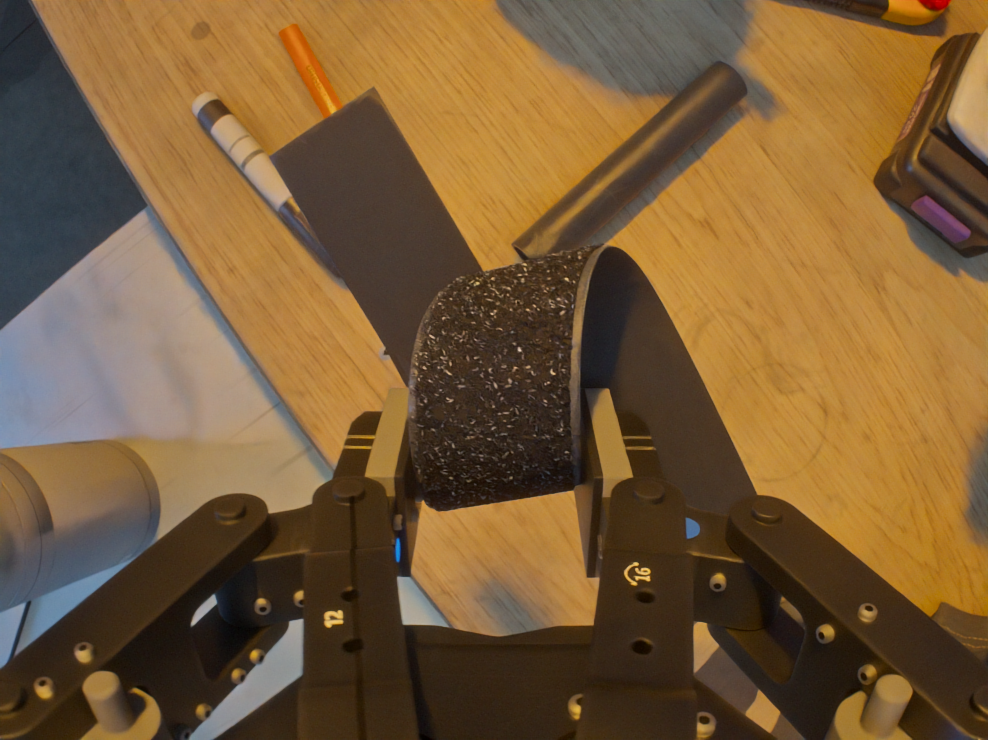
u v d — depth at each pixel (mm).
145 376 526
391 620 90
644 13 407
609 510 119
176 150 414
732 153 402
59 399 528
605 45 407
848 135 400
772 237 400
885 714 81
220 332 525
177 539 111
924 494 391
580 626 98
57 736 79
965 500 389
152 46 418
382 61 411
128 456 507
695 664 366
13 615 523
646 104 405
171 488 522
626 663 83
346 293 407
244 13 416
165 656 97
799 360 397
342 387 405
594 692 76
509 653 93
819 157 400
